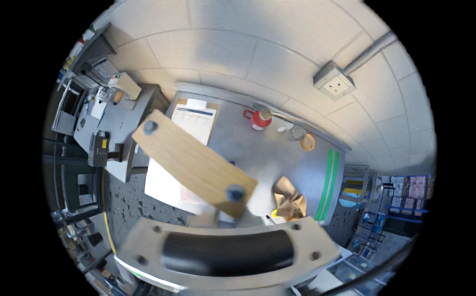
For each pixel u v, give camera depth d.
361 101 0.222
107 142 0.291
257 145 0.518
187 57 0.292
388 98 0.109
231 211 0.085
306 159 0.551
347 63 0.141
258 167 0.511
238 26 0.162
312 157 0.558
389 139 0.239
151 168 0.441
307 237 0.054
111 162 0.394
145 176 1.179
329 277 0.535
